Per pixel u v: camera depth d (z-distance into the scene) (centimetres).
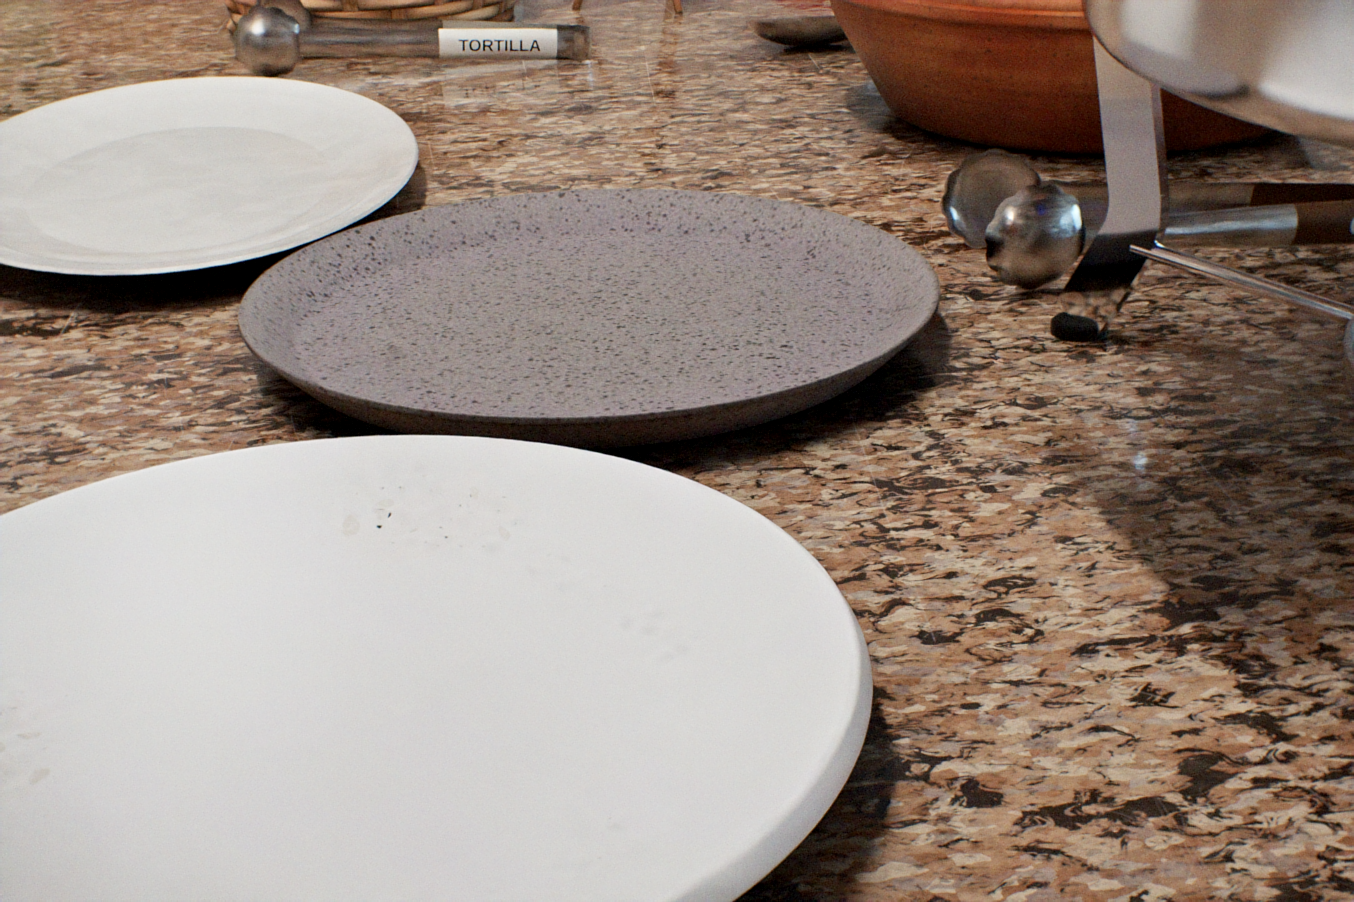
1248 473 59.4
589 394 65.0
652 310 72.9
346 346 70.1
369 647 48.5
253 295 71.5
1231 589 52.3
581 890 38.1
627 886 37.6
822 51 121.5
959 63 92.8
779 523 56.9
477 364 67.9
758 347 68.8
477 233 81.7
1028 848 41.4
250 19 116.0
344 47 117.5
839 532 56.2
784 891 40.2
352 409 62.5
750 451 62.0
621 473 54.1
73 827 41.4
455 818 41.3
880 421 64.1
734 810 39.6
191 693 46.6
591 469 54.6
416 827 41.0
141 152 99.1
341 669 47.5
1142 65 48.9
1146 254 67.9
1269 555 54.1
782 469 60.6
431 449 56.1
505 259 79.5
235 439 64.0
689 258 79.0
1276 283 64.7
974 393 66.2
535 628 49.2
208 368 70.5
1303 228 78.0
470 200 90.9
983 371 68.1
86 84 117.9
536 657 47.8
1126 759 44.6
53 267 76.3
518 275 77.4
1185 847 41.3
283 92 107.1
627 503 53.3
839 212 87.4
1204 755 44.6
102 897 39.0
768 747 42.0
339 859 40.0
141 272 75.7
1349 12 41.5
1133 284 69.1
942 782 43.8
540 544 53.0
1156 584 52.7
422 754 43.7
